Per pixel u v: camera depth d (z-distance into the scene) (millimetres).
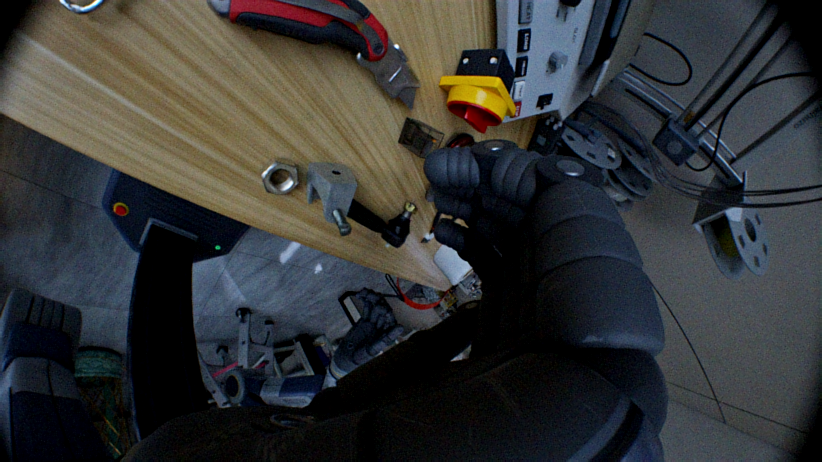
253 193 126
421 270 607
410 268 522
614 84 187
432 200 297
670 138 133
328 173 139
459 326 81
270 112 93
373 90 124
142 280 222
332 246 246
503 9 85
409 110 158
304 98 100
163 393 154
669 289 415
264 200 138
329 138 136
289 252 1145
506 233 69
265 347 1292
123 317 434
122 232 234
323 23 58
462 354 4397
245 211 131
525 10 78
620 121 331
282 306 1533
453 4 84
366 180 198
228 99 69
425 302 5471
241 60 58
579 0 52
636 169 293
